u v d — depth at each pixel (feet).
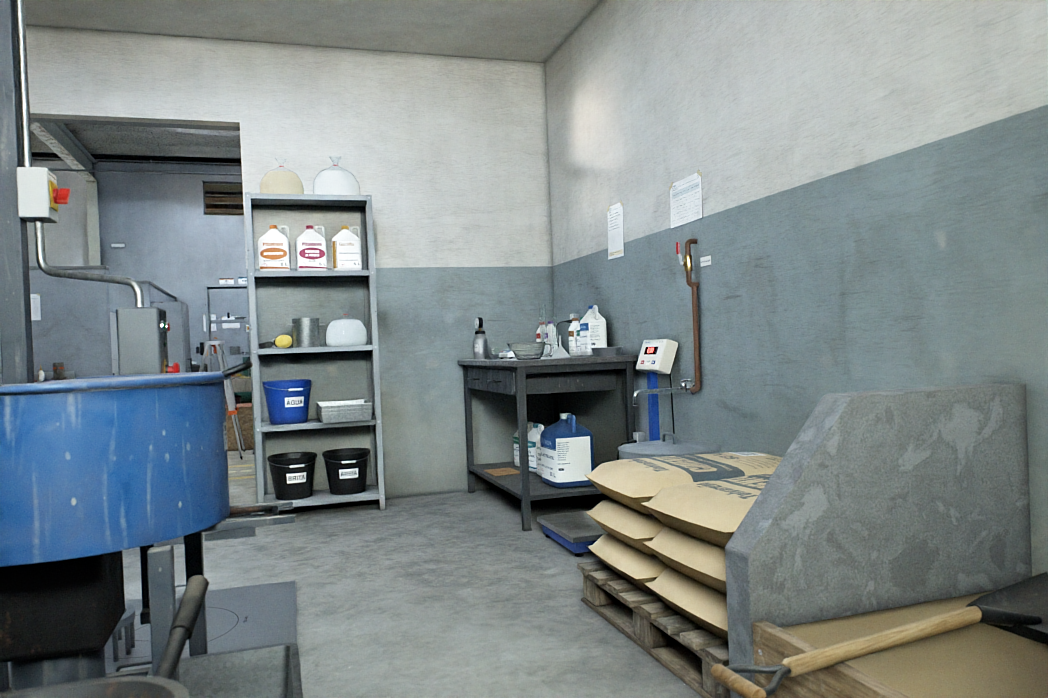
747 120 10.628
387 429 17.068
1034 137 6.676
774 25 9.984
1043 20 6.556
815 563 6.187
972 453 6.663
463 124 17.591
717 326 11.561
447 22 15.687
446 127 17.475
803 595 6.153
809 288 9.549
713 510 6.980
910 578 6.464
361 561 12.009
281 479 15.496
